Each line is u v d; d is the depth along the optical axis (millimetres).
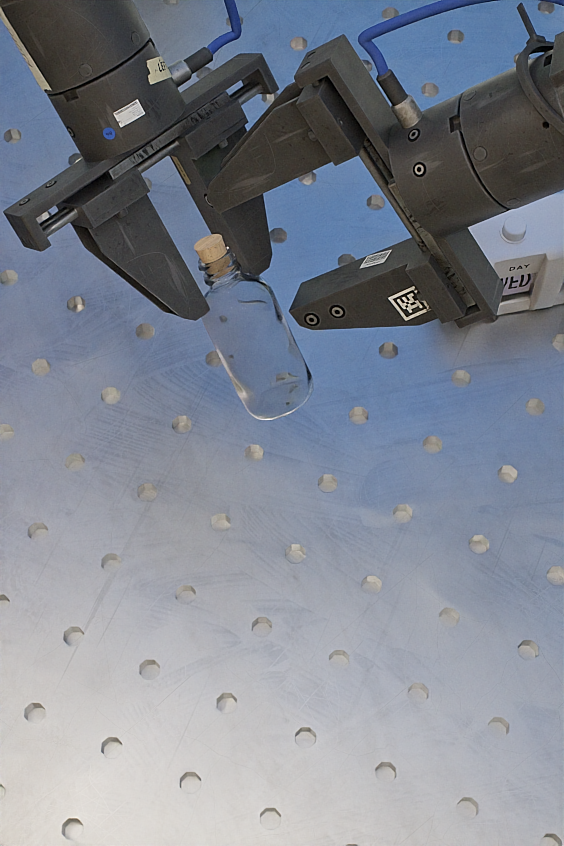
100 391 974
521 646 916
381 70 667
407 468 951
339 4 1099
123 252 738
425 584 920
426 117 675
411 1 1100
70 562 927
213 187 719
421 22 1092
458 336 988
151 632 909
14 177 1041
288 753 879
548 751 878
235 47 1084
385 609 914
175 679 897
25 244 732
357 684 895
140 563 927
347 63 671
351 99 668
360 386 974
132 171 725
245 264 775
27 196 731
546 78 636
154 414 967
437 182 667
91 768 876
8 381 978
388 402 969
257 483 947
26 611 915
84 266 1012
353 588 919
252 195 716
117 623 911
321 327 757
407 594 917
